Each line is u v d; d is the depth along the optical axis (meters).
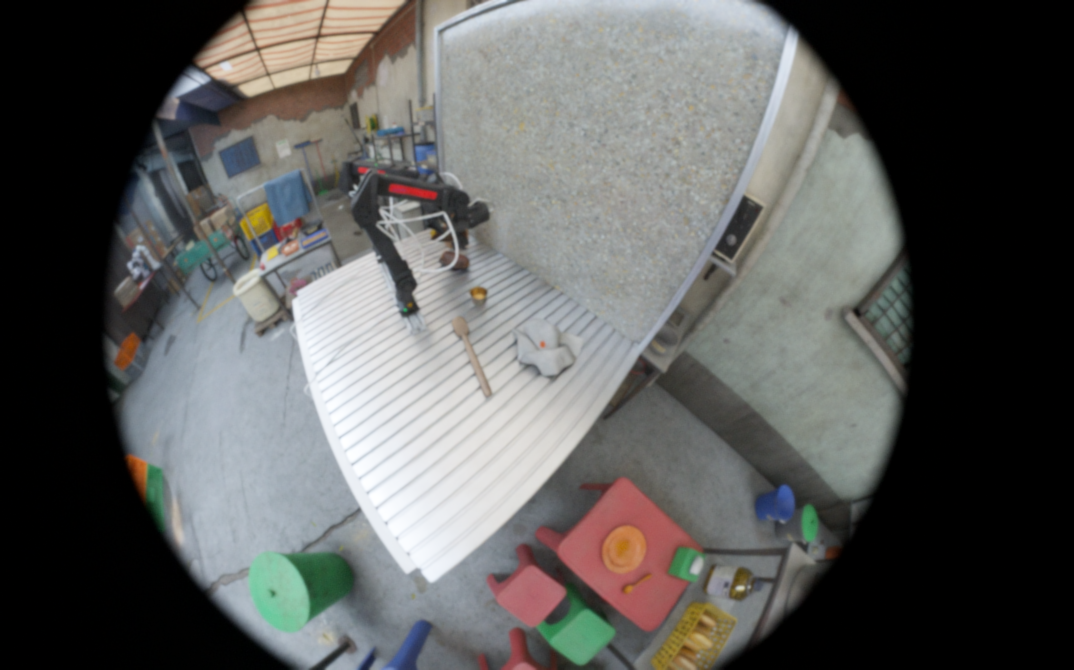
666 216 0.468
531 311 0.806
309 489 0.885
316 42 1.241
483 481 0.445
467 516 0.389
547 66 0.425
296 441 1.055
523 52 0.430
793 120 0.300
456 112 0.744
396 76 1.900
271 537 0.605
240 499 0.668
